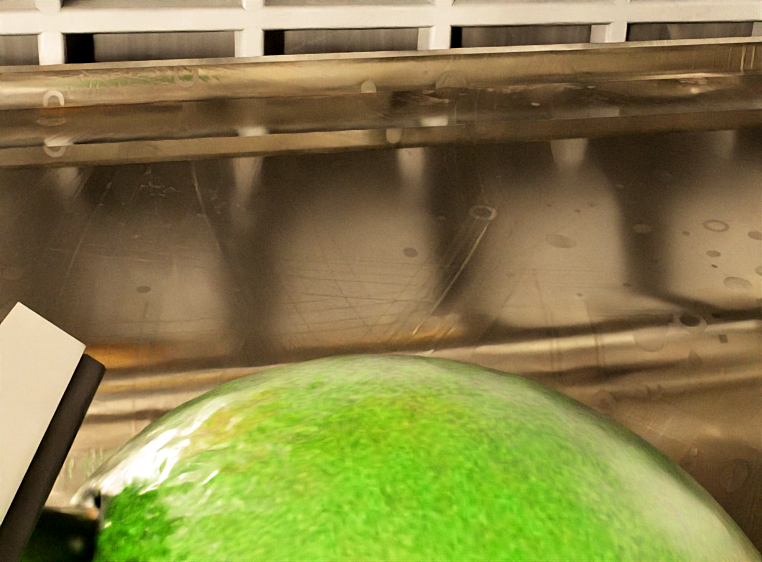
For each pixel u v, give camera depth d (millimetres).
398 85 302
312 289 227
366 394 83
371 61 298
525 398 86
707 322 223
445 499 76
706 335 221
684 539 82
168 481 80
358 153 274
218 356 208
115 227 242
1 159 262
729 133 292
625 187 266
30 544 81
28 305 218
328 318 219
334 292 226
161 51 305
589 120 287
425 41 305
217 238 240
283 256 236
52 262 230
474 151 278
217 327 215
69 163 264
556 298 228
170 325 215
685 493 87
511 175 269
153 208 249
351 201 256
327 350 210
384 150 276
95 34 300
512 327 219
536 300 227
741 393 217
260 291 225
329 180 263
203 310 219
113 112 282
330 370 88
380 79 300
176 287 225
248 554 74
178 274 229
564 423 85
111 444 195
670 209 259
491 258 239
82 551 81
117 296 222
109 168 263
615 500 80
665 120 292
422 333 216
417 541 74
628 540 78
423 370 88
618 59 311
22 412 77
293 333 214
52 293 222
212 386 203
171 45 305
